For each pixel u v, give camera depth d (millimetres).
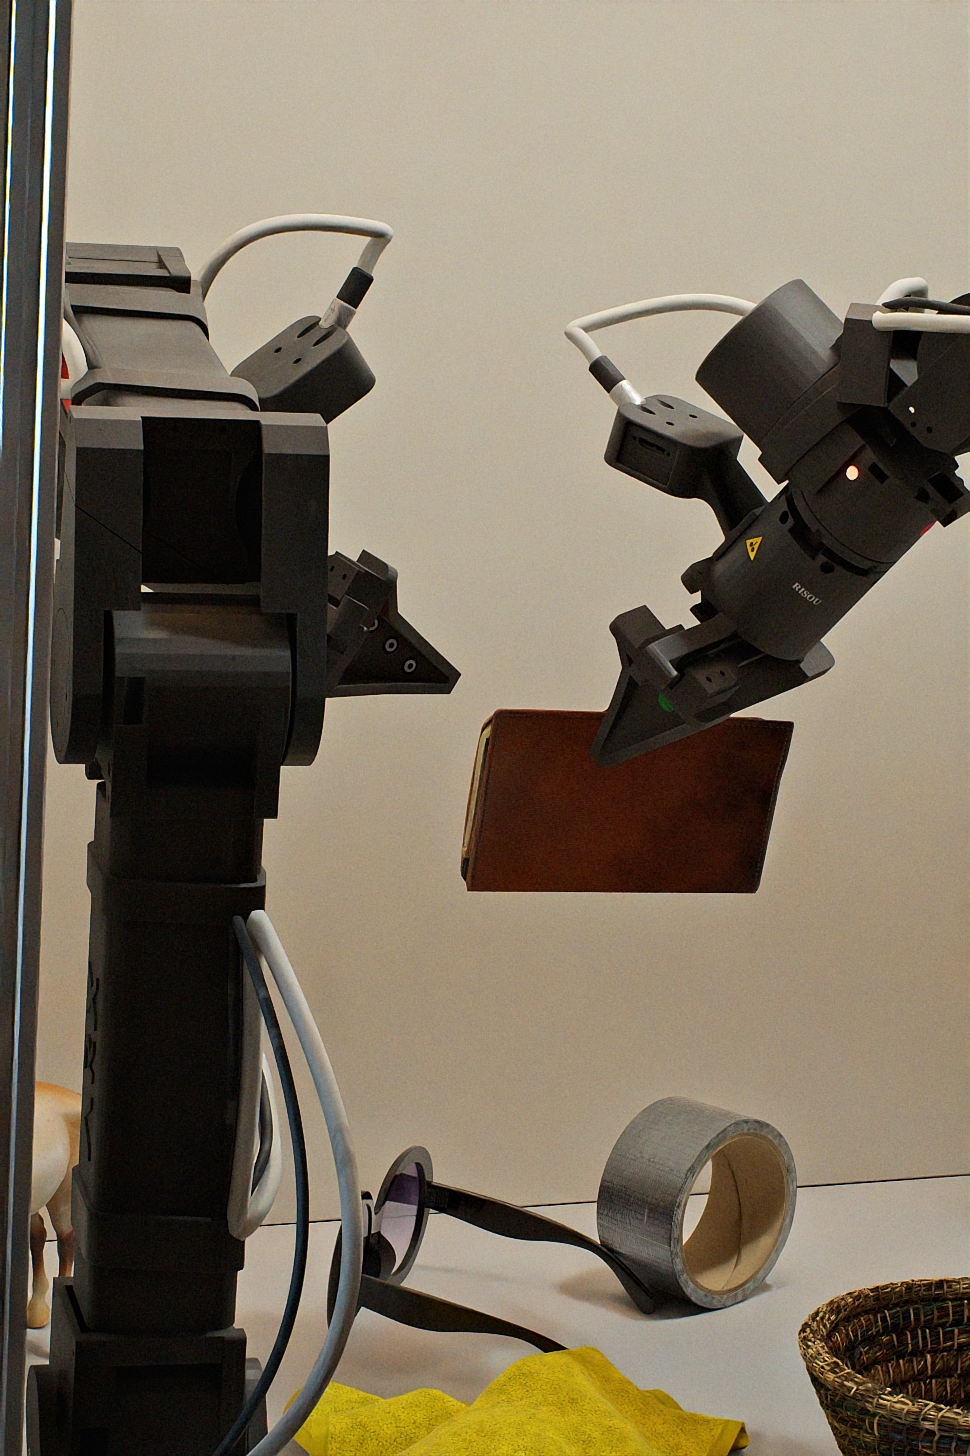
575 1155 1932
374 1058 1877
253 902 1215
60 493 1437
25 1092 1167
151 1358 1251
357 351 1492
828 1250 1882
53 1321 1296
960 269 1924
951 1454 1416
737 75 1854
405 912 1869
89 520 1190
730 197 1865
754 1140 1794
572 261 1838
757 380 1520
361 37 1775
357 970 1864
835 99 1878
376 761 1847
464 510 1841
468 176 1809
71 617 1193
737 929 1945
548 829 1633
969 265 1925
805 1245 1888
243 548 1227
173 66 1741
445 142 1801
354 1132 1881
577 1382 1532
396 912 1867
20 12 1103
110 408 1207
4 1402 1184
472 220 1814
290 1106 1197
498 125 1810
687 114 1848
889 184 1899
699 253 1864
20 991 1160
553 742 1614
